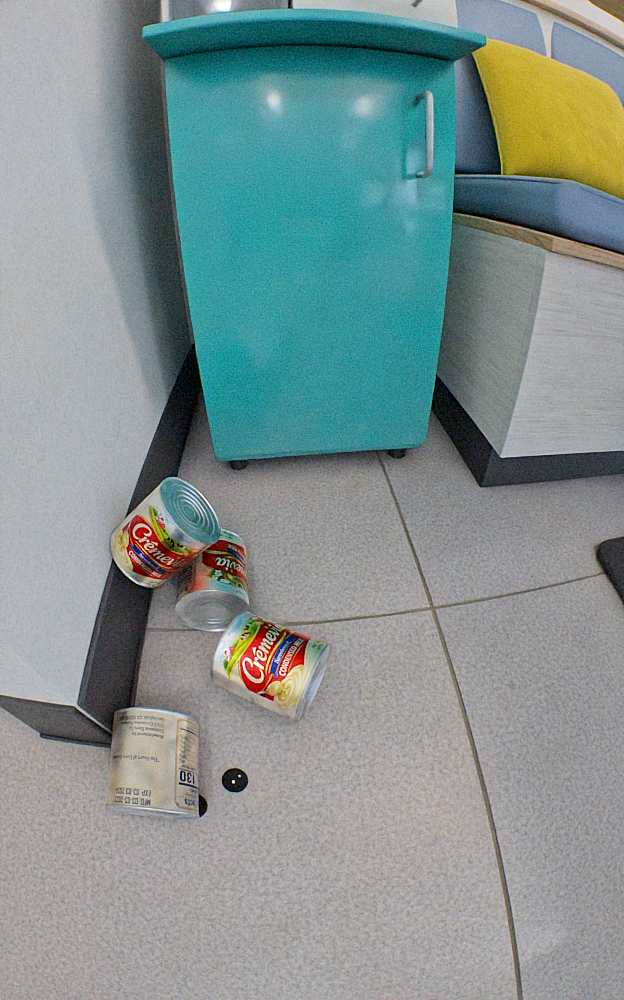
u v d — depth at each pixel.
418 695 0.371
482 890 0.205
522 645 0.399
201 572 0.408
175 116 0.304
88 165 0.304
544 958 0.125
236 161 0.348
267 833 0.271
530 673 0.371
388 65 0.273
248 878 0.236
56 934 0.156
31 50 0.140
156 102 0.481
